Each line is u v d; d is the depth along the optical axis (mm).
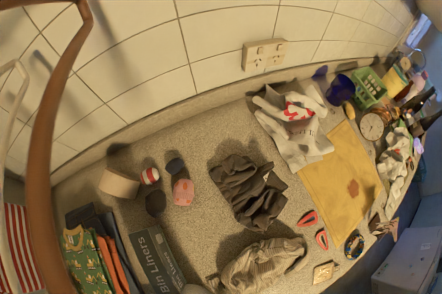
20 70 55
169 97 336
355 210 301
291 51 330
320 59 395
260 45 262
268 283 253
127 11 130
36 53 81
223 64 308
